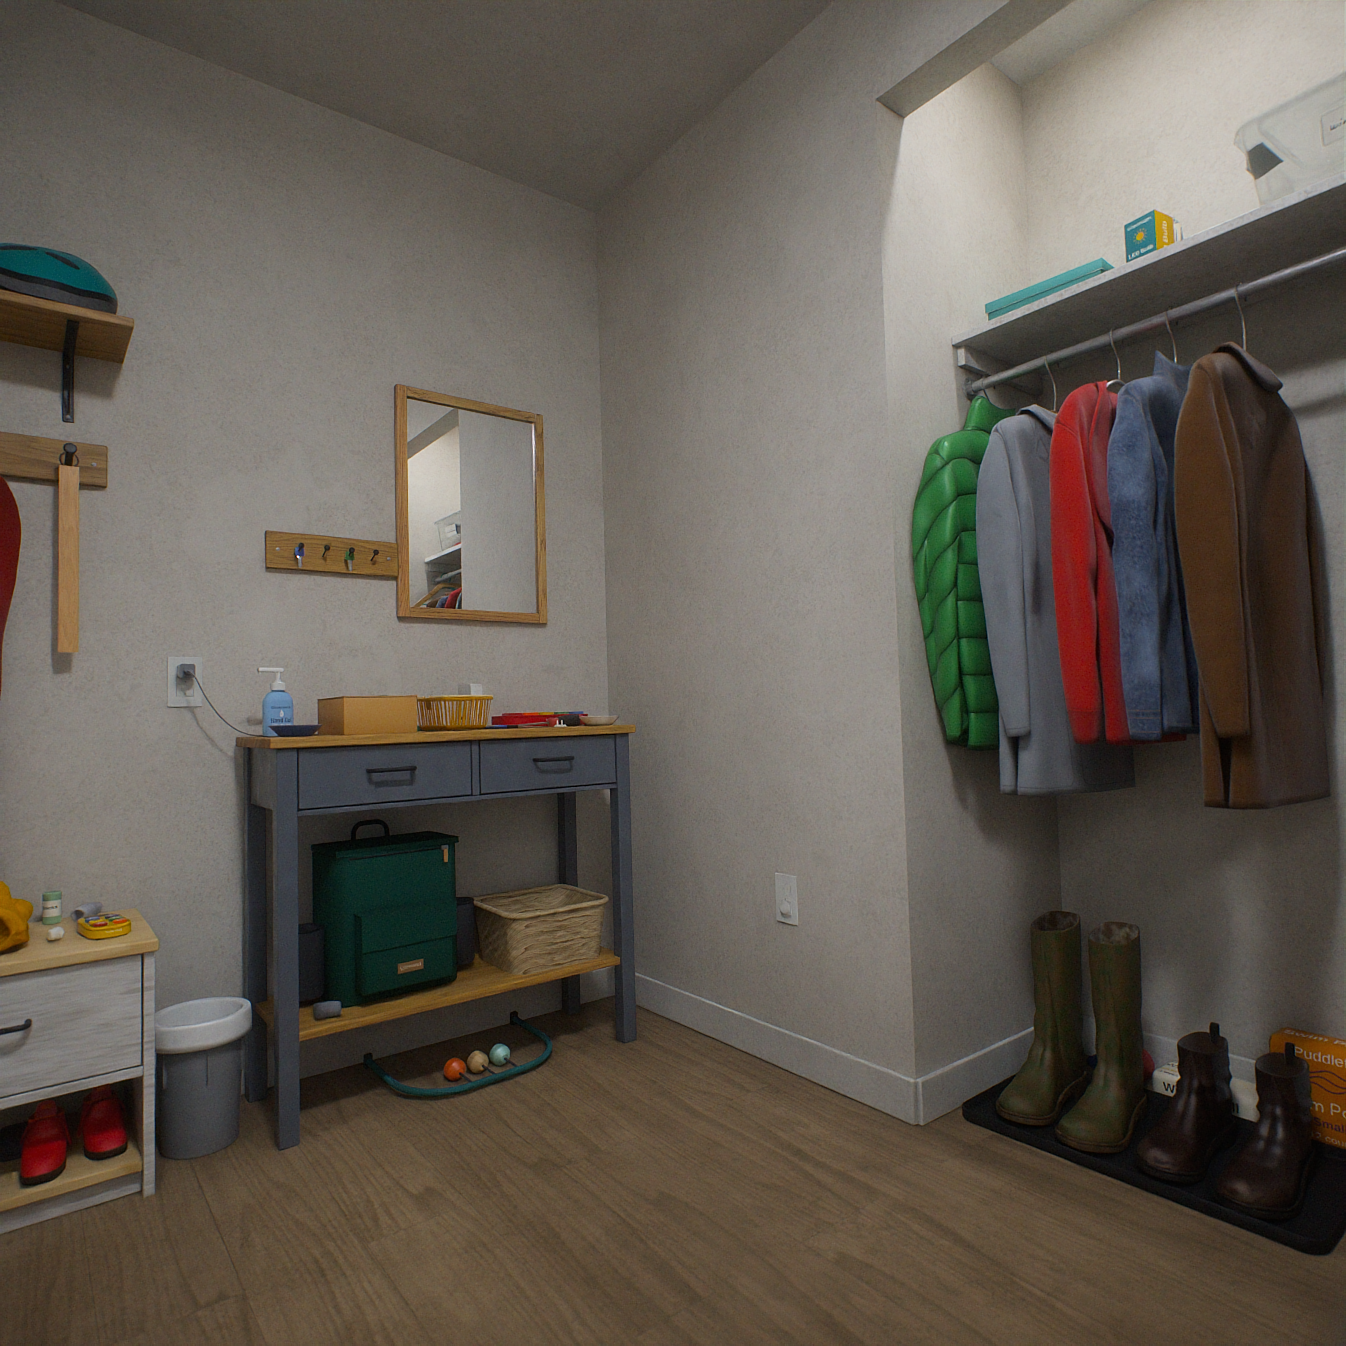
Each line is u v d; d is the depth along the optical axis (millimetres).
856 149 1885
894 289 1850
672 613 2400
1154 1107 1777
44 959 1474
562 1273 1308
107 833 1854
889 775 1803
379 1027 2168
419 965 1956
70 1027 1502
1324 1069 1603
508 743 2065
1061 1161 1586
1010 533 1656
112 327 1742
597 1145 1694
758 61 2112
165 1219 1482
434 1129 1780
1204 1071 1601
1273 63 1778
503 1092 1947
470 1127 1784
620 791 2248
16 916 1517
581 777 2183
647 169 2509
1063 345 1987
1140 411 1485
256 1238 1419
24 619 1787
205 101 2053
